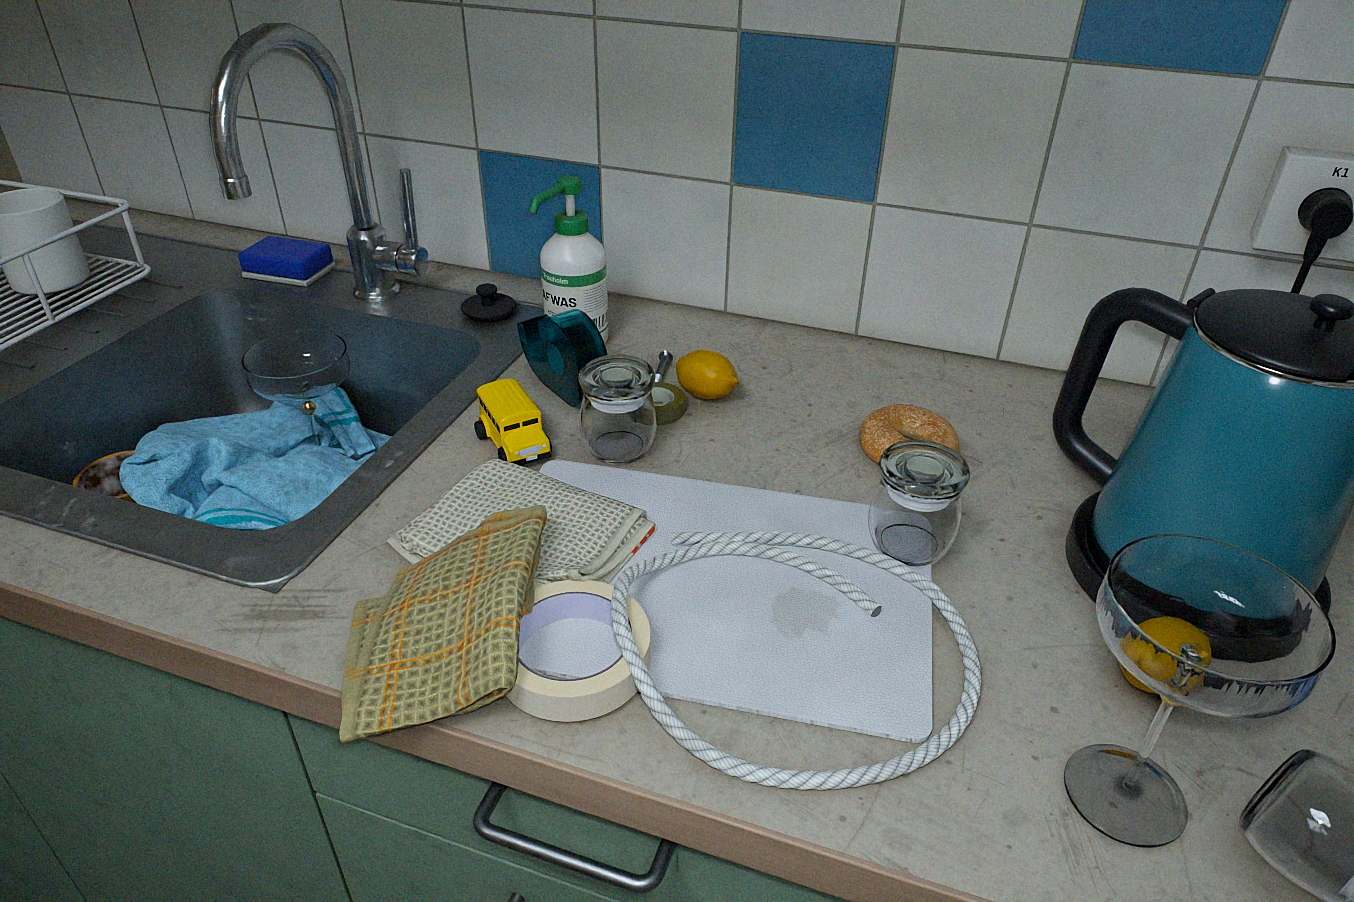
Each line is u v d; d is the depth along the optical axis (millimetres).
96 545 723
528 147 1035
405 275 1137
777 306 1039
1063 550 740
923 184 913
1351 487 592
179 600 676
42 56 1197
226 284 1103
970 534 754
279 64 1085
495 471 770
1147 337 921
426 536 709
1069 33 802
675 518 756
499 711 600
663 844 613
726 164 969
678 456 836
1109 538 683
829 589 692
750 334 1029
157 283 1100
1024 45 819
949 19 827
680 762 571
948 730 581
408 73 1035
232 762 782
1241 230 841
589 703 581
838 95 894
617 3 917
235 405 1152
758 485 803
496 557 651
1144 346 927
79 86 1203
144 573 698
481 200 1094
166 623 657
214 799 836
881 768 558
